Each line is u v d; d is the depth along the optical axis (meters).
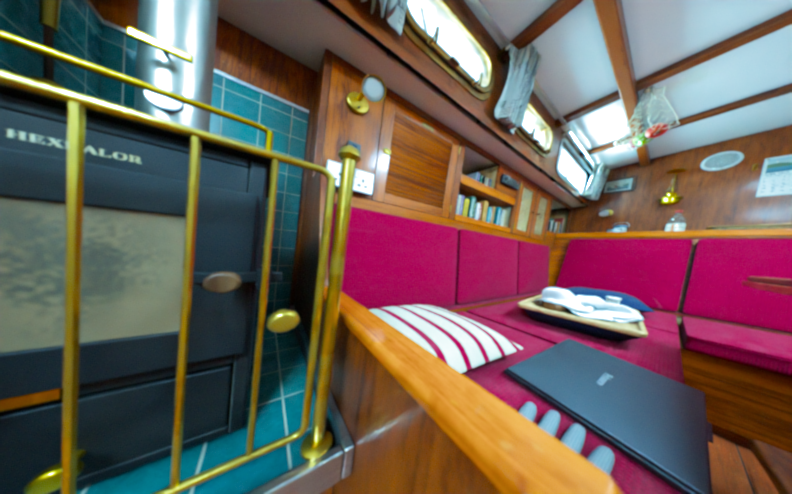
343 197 0.187
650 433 0.261
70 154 0.105
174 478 0.147
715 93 0.947
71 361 0.114
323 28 0.492
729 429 0.664
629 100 0.951
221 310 0.193
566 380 0.352
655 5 0.641
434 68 0.611
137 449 0.182
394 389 0.163
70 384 0.114
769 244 0.952
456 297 0.880
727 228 1.145
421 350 0.171
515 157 1.045
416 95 0.680
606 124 1.176
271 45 0.545
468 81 0.686
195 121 0.272
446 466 0.115
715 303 0.992
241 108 0.516
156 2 0.236
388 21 0.489
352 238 0.576
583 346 0.501
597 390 0.335
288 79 0.576
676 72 0.828
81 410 0.161
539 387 0.324
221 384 0.212
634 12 0.660
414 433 0.139
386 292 0.640
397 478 0.151
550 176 1.275
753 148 1.200
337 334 0.288
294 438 0.193
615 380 0.371
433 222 0.856
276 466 0.202
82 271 0.146
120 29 0.396
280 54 0.558
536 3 0.645
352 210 0.583
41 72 0.295
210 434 0.212
